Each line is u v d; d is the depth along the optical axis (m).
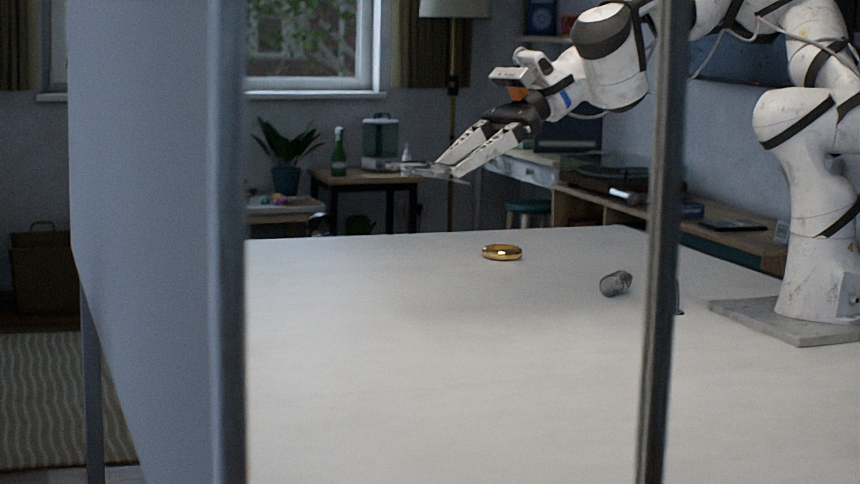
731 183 4.586
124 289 1.431
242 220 0.839
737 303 2.115
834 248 1.981
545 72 2.017
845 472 1.349
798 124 1.956
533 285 2.302
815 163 1.965
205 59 0.831
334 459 1.372
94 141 1.820
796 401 1.612
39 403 3.932
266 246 2.619
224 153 0.828
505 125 2.018
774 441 1.454
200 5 0.848
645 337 1.015
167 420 1.092
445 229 6.235
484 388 1.654
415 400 1.595
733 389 1.665
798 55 2.066
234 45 0.825
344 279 2.315
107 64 1.576
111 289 1.606
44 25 5.524
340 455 1.385
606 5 1.993
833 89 1.989
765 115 1.978
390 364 1.758
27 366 4.339
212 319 0.842
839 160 3.955
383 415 1.531
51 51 5.532
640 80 1.999
